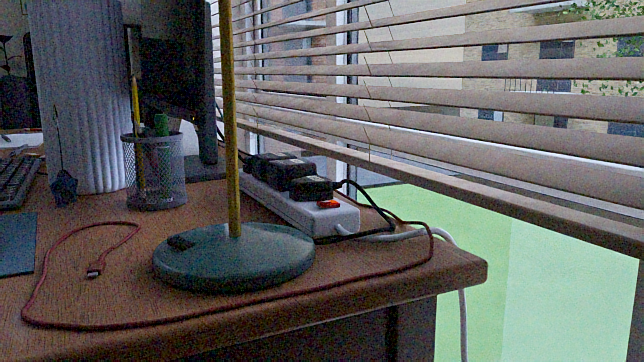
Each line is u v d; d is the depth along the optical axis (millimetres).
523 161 478
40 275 462
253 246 462
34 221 619
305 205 581
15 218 632
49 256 509
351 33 1196
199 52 650
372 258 499
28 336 355
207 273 420
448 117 573
